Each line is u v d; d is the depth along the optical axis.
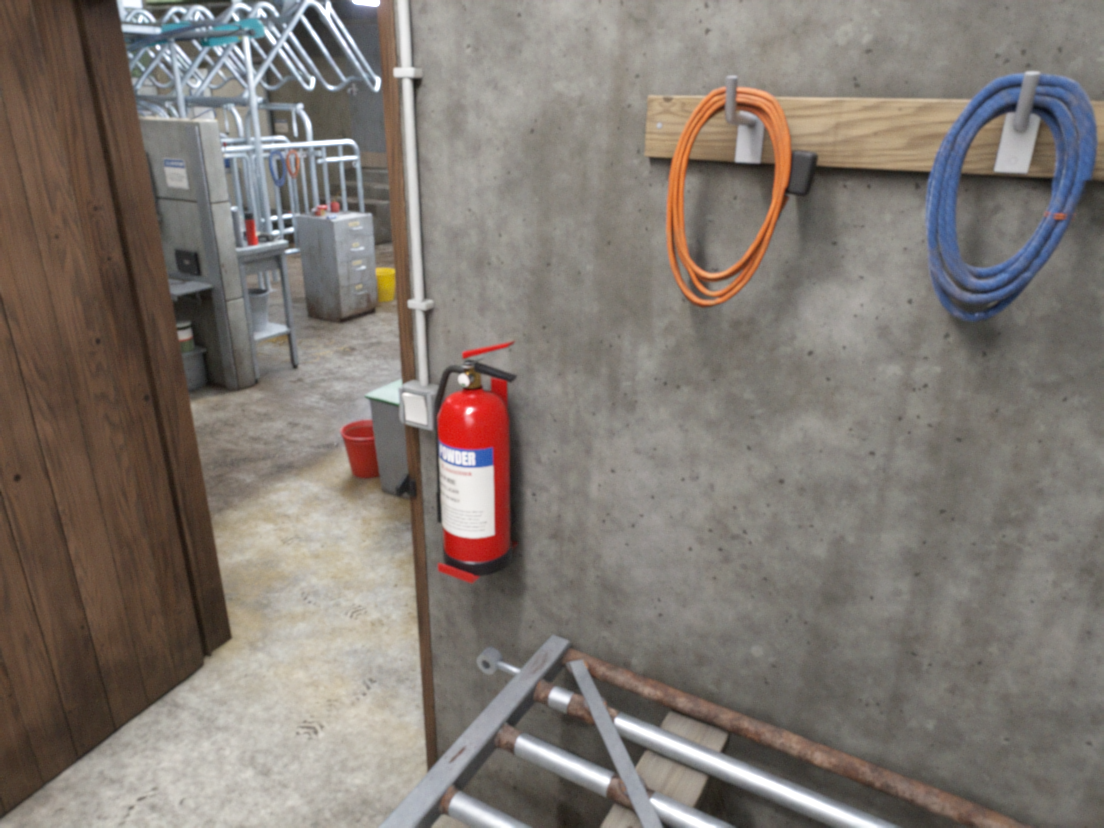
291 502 3.794
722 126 1.233
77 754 2.316
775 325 1.321
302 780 2.272
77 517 2.175
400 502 3.809
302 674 2.681
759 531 1.465
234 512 3.698
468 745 1.426
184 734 2.428
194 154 4.623
